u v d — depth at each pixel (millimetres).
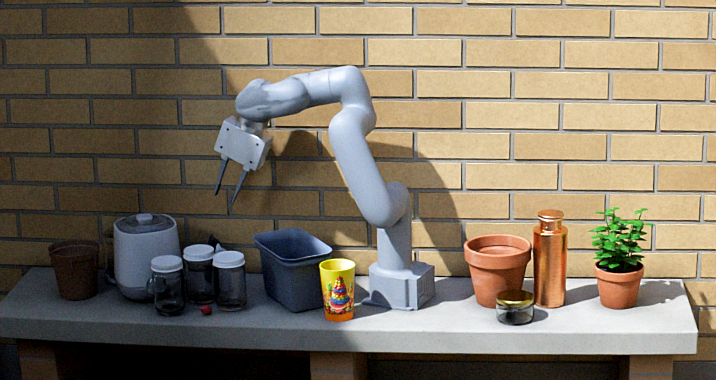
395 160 3284
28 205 3235
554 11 3218
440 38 3216
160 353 3367
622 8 3232
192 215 3279
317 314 3093
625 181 3340
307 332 3018
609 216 3216
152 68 3176
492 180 3313
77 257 3035
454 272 3367
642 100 3294
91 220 3259
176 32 3156
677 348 3097
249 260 3318
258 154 3132
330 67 3213
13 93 3157
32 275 3211
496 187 3318
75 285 3059
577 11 3223
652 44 3257
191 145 3230
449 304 3191
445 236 3341
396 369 3422
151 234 3057
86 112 3187
